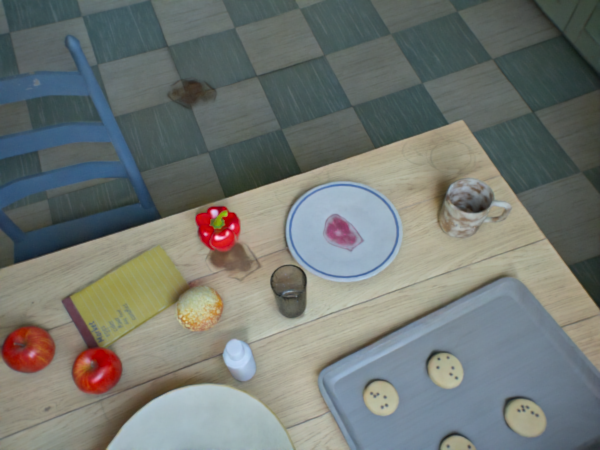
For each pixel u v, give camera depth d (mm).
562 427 913
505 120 2172
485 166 1164
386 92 2274
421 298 1028
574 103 2192
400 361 971
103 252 1105
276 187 1163
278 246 1094
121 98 2319
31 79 1171
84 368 931
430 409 931
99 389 933
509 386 945
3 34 2512
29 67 2416
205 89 2327
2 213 1396
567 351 962
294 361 980
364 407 936
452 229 1061
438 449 902
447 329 995
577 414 921
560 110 2180
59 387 980
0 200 1365
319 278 1056
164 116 2265
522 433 899
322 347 990
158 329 1021
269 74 2352
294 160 2131
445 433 913
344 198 1129
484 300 1016
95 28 2519
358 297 1034
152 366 989
